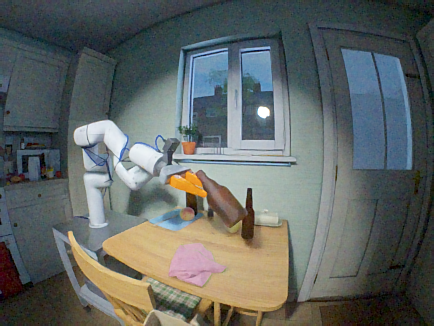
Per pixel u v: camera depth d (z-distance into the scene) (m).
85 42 1.240
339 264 0.851
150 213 1.343
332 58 0.807
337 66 0.802
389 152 0.726
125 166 1.425
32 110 0.870
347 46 0.755
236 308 0.836
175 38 1.190
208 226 0.856
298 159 0.934
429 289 0.335
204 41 1.104
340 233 0.848
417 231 0.592
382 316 0.493
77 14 0.799
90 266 0.287
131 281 0.268
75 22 0.883
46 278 0.753
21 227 0.643
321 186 0.890
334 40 0.781
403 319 0.374
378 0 0.555
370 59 0.714
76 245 0.340
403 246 0.647
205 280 0.432
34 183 0.780
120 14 1.004
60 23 0.800
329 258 0.870
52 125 1.095
